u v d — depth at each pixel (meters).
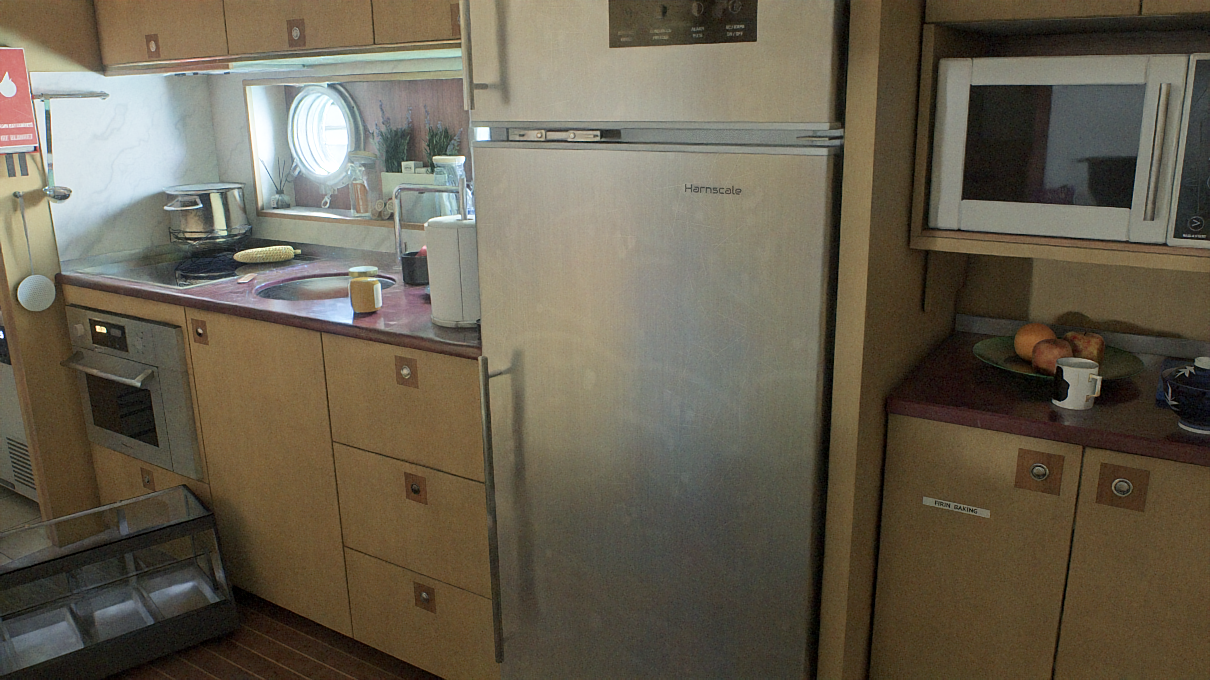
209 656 2.364
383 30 2.148
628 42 1.461
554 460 1.754
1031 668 1.519
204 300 2.378
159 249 3.064
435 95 2.790
